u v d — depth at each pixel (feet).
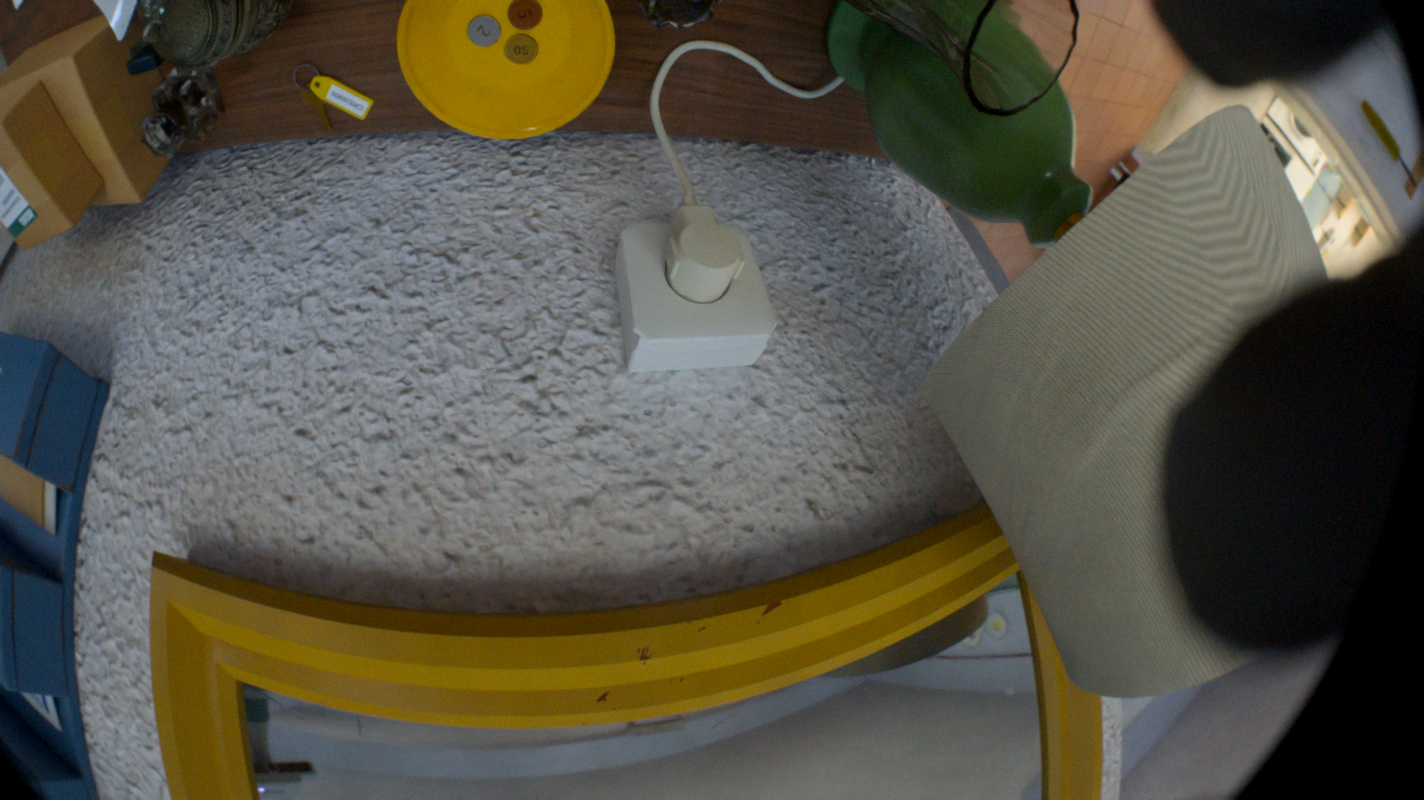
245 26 0.579
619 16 0.969
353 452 0.668
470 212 1.059
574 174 1.197
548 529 0.659
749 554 0.671
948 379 0.510
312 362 0.752
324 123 1.035
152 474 0.500
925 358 0.985
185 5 0.432
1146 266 0.248
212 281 0.800
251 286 0.820
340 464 0.648
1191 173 0.208
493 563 0.607
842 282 1.100
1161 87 3.866
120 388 0.568
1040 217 0.572
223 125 0.945
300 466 0.625
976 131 0.624
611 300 0.963
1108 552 0.238
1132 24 3.108
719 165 1.319
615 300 0.965
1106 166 5.415
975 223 6.313
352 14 0.833
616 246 1.059
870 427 0.852
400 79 1.000
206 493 0.530
